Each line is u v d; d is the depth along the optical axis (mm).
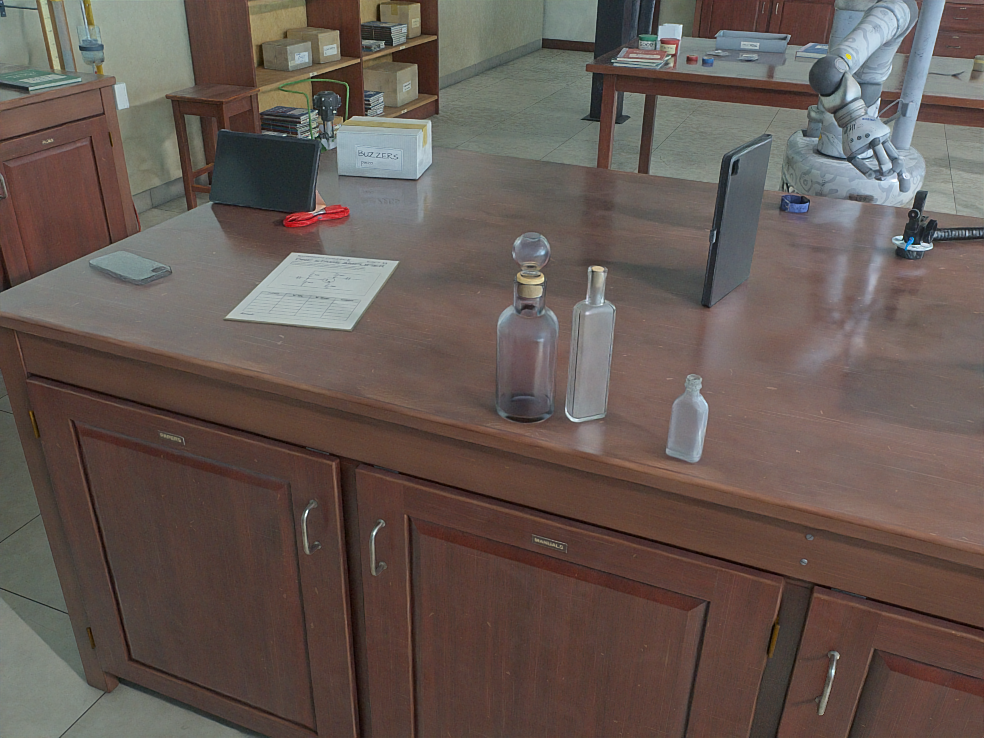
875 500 1036
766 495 1042
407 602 1366
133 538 1569
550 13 9344
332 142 4312
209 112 4176
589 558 1186
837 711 1137
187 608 1599
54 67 3587
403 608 1374
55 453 1551
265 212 1895
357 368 1293
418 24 6309
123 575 1633
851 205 2018
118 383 1425
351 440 1281
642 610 1188
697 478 1069
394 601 1375
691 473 1077
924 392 1264
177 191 4785
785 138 6225
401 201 1979
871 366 1331
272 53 5068
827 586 1087
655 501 1122
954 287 1606
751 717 1199
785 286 1595
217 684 1670
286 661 1552
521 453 1147
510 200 2001
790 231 1855
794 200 2009
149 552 1569
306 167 1874
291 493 1368
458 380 1268
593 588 1205
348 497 1345
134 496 1515
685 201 2020
